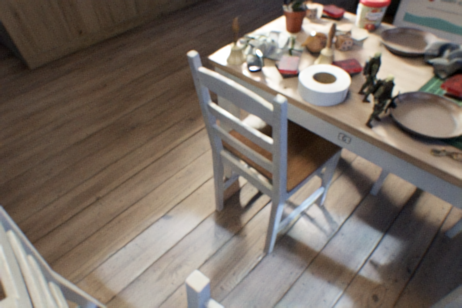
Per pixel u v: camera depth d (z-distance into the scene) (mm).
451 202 812
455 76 957
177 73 2494
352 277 1317
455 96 923
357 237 1441
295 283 1310
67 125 2106
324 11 1359
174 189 1685
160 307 1268
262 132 1303
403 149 805
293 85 1025
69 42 2743
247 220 1532
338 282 1304
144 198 1653
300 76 966
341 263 1360
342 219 1510
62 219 1585
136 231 1517
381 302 1242
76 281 1359
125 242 1479
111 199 1658
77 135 2030
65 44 2728
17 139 2031
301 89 959
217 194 1471
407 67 1069
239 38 2867
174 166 1801
